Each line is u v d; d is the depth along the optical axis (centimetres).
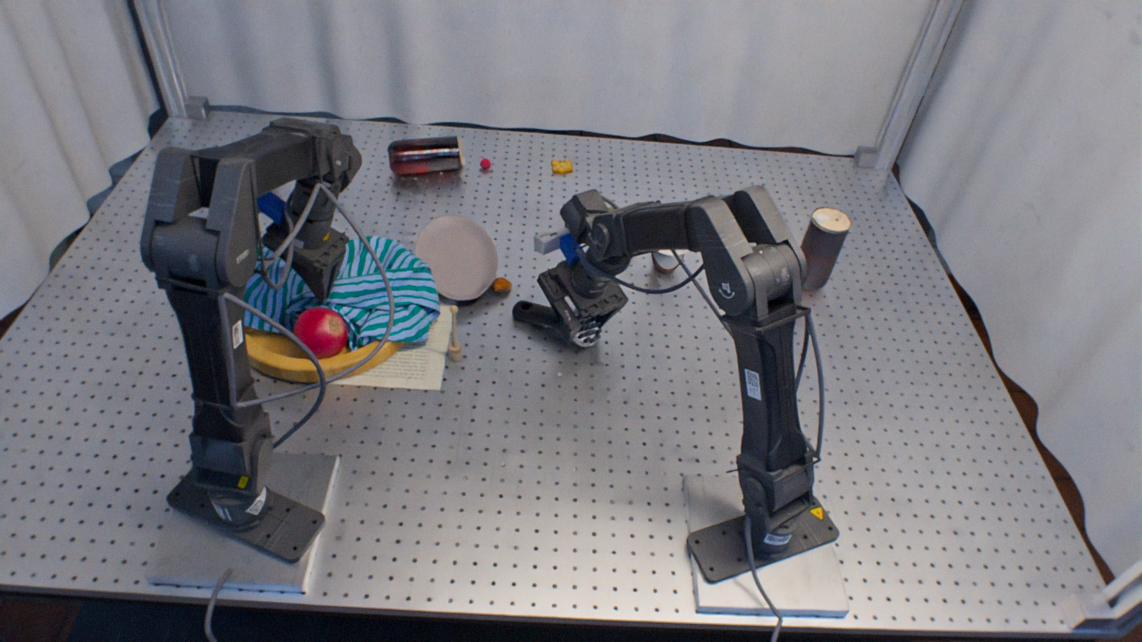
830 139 170.8
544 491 102.9
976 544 102.0
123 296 122.8
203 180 75.1
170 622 137.2
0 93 113.0
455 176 154.6
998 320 130.4
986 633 93.6
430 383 114.8
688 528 99.8
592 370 119.4
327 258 104.4
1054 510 106.9
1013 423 118.3
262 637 136.8
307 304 118.7
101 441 102.6
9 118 115.6
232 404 80.5
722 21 152.9
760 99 164.5
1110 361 103.0
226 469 86.4
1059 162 117.4
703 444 110.7
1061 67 116.5
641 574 95.2
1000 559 100.5
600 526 99.7
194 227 72.2
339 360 112.1
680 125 170.5
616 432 111.0
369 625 140.1
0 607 158.1
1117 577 99.4
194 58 159.8
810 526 99.0
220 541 91.9
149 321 119.3
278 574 89.6
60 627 156.4
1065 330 114.4
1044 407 118.7
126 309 120.7
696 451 109.7
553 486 103.5
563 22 153.7
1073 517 197.1
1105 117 107.6
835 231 126.7
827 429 114.6
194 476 88.0
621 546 97.8
